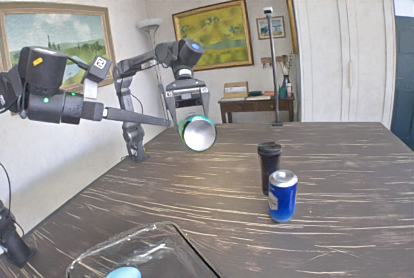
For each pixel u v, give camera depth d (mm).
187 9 2189
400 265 257
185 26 2251
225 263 382
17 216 1020
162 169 814
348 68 1348
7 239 350
